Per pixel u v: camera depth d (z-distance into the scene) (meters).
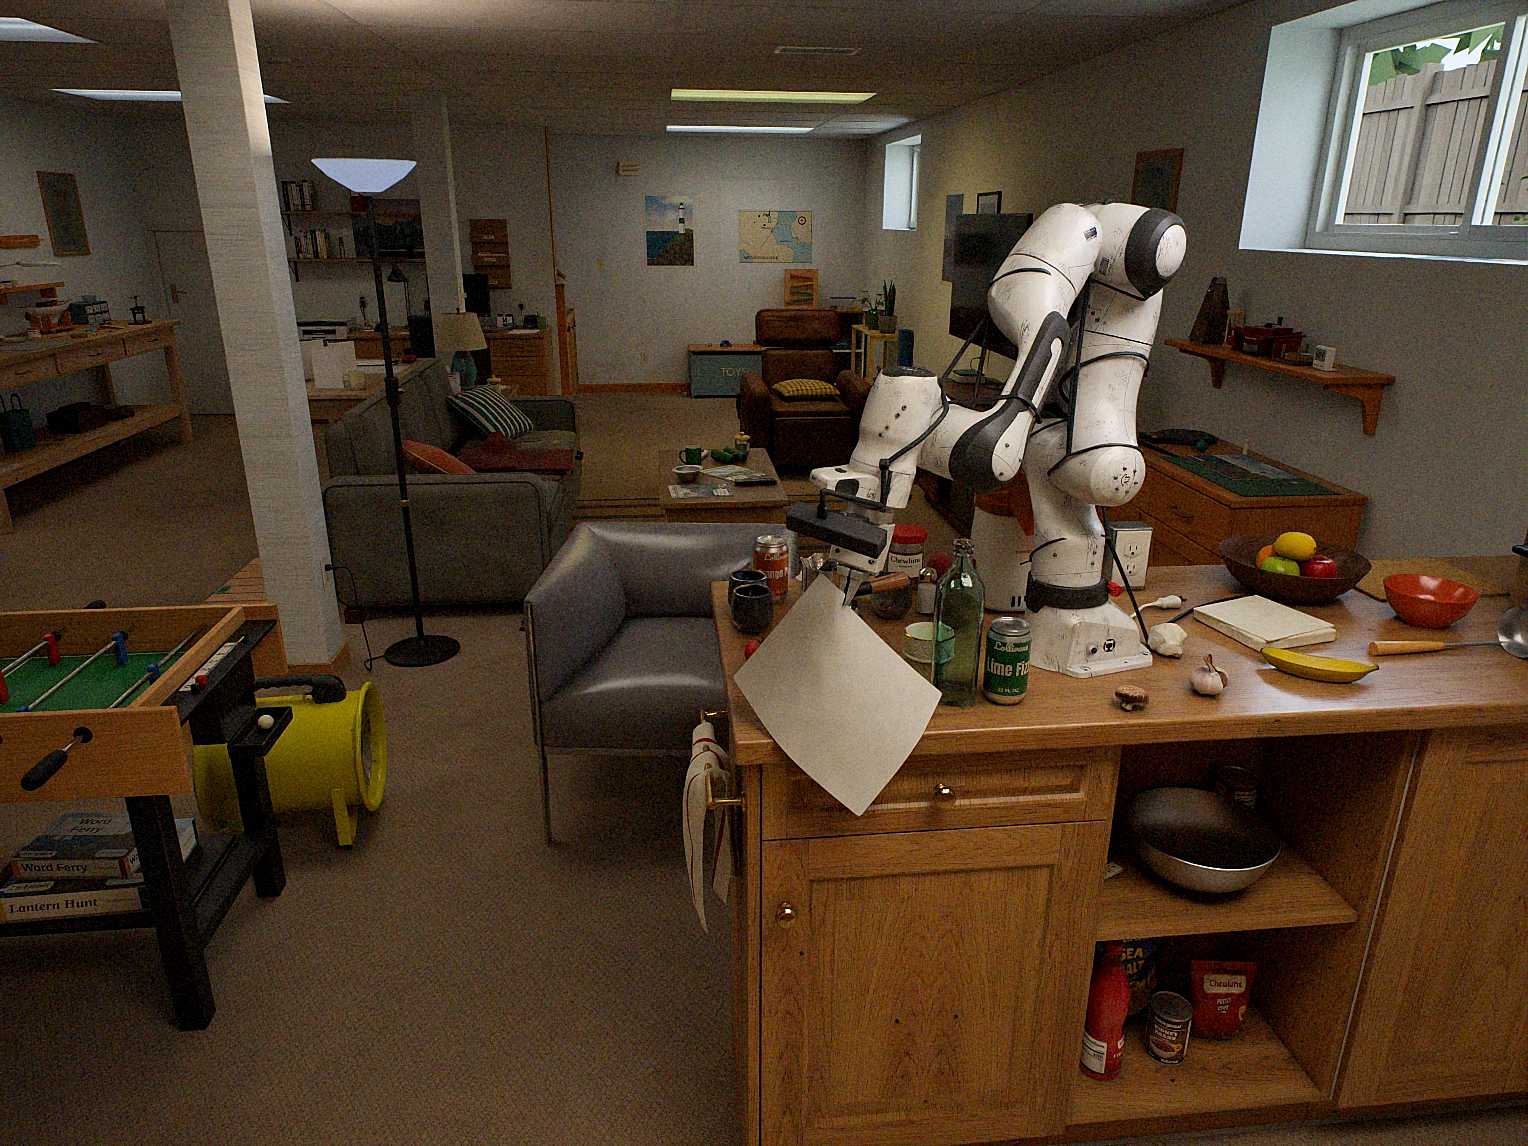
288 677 2.669
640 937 2.396
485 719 3.427
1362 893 1.700
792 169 9.314
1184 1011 1.870
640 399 9.418
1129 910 1.713
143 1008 2.172
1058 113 4.917
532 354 8.034
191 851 2.350
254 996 2.208
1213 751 1.954
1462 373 2.493
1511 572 2.093
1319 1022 1.824
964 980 1.622
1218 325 3.375
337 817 2.659
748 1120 1.666
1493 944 1.726
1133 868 1.824
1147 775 1.955
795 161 9.294
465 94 6.029
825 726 1.379
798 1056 1.633
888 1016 1.628
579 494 6.197
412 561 3.813
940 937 1.588
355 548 4.089
